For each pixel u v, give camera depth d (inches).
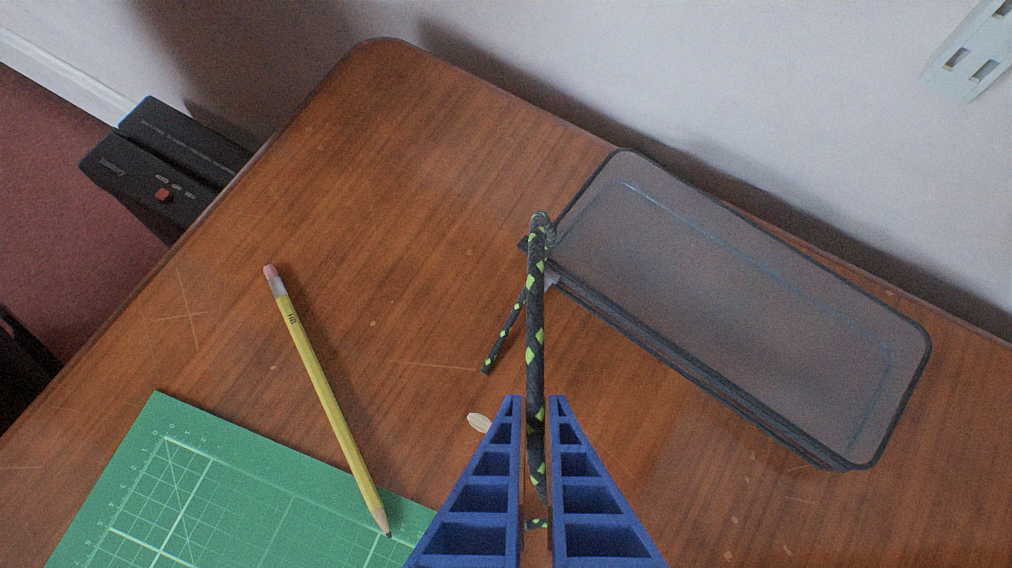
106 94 45.28
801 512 13.58
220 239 15.60
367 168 16.50
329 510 13.20
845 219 17.31
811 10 12.96
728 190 18.89
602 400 14.37
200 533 12.95
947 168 14.31
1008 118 12.63
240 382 14.27
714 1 13.97
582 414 14.23
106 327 14.71
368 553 12.91
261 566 12.76
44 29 42.02
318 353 14.58
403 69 17.76
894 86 13.36
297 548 12.90
